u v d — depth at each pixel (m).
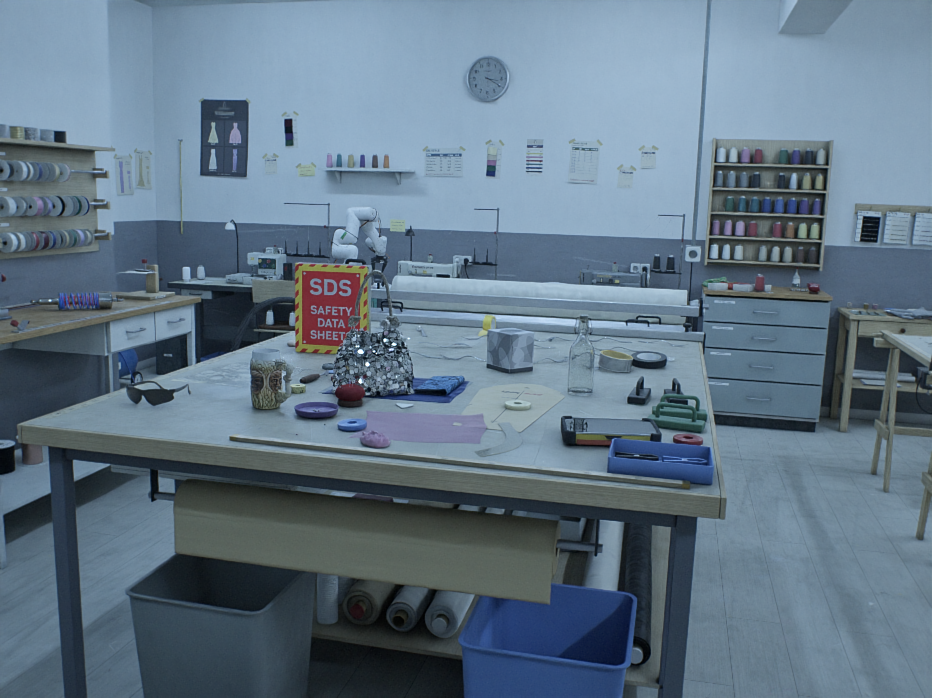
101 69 4.571
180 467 2.003
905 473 4.854
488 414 2.255
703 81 3.937
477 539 1.925
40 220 4.183
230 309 7.117
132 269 6.880
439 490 1.859
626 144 6.175
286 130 6.754
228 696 2.199
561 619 2.332
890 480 4.723
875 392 6.038
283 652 2.300
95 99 4.542
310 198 6.802
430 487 1.809
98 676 2.610
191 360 4.592
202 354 6.937
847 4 4.899
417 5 6.369
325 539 2.010
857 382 5.747
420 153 6.538
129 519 3.871
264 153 6.834
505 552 1.910
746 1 5.840
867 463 5.030
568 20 6.134
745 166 6.002
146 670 2.245
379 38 6.474
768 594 3.299
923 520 3.841
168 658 2.219
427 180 6.558
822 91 5.816
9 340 3.245
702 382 2.739
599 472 1.772
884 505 4.320
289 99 6.715
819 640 2.952
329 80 6.616
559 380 2.710
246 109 6.811
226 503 2.069
